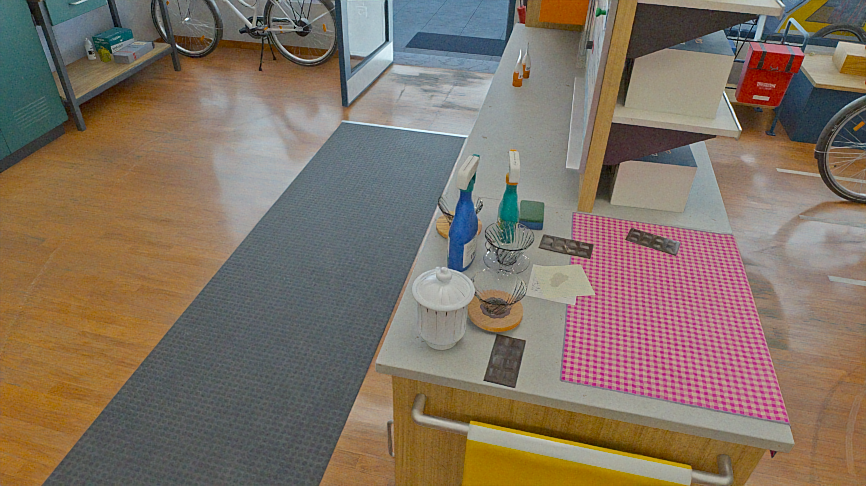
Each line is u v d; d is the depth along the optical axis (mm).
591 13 2162
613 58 1364
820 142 3239
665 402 1102
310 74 4796
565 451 1102
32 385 2191
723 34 1483
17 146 3473
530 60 2600
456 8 6466
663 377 1150
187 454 1970
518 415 1177
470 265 1425
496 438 1125
